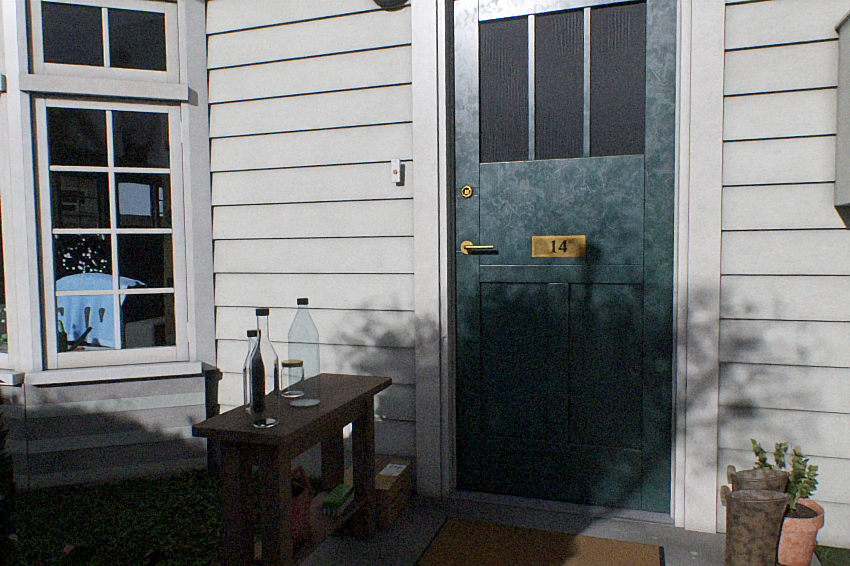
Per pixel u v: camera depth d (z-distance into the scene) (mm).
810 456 2043
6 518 710
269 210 2659
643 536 2110
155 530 2163
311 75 2551
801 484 1902
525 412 2423
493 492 2492
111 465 2631
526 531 2133
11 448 2554
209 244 2743
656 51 2181
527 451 2418
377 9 2443
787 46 1996
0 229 7463
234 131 2682
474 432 2484
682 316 2133
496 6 2356
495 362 2451
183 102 2657
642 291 2255
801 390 2034
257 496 2488
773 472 1722
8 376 2489
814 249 1999
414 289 2459
